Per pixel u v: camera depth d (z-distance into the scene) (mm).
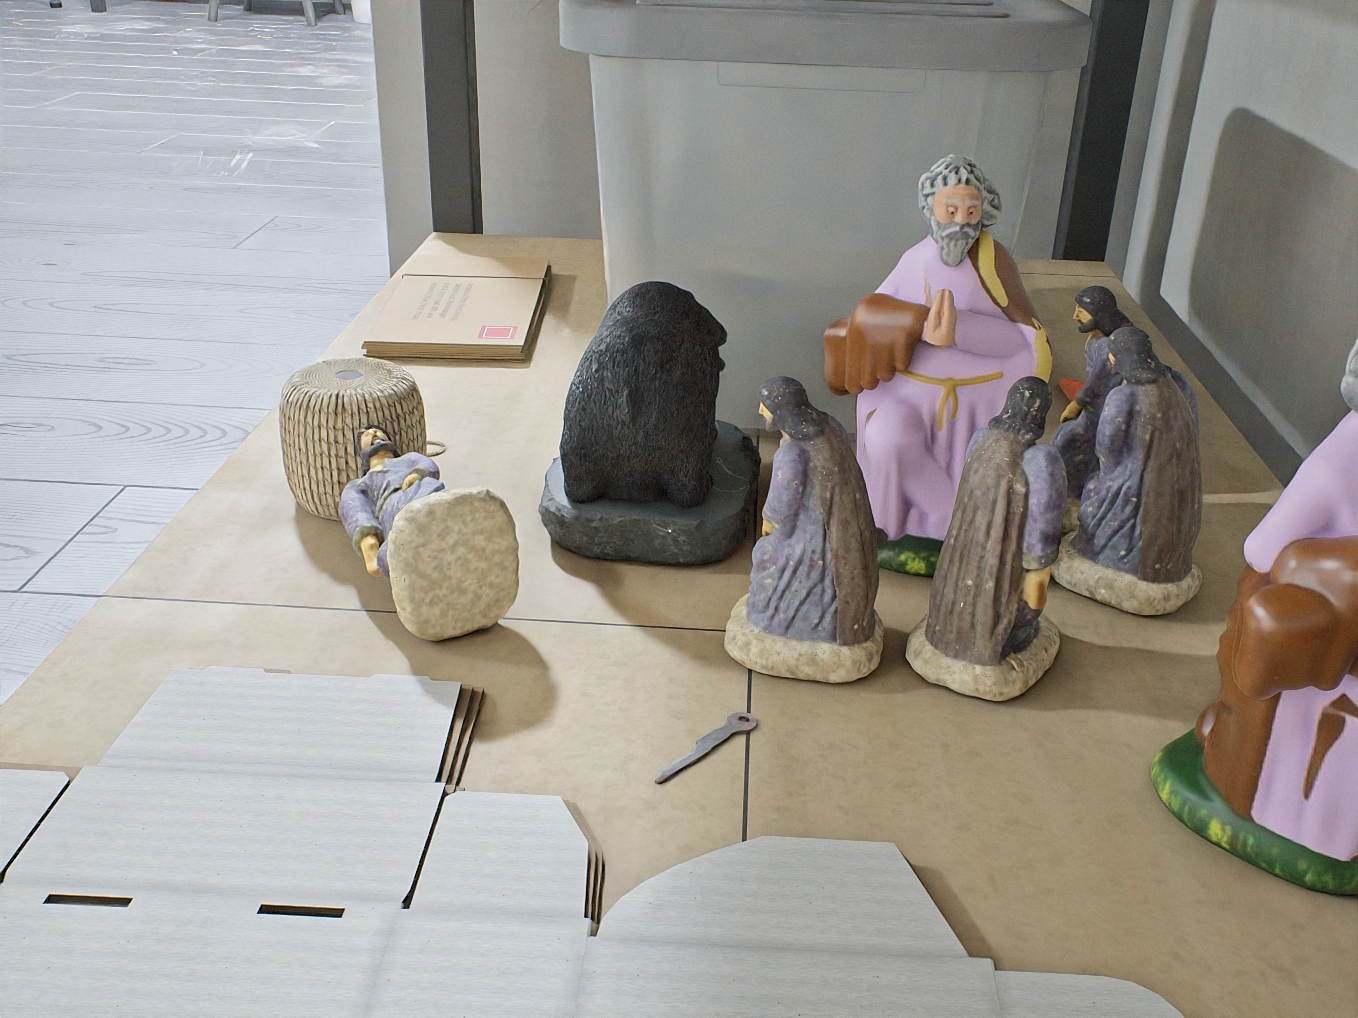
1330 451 442
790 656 582
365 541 633
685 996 414
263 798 493
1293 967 446
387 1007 407
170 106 2850
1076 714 572
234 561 671
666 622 630
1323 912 469
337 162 2418
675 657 603
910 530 683
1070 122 1295
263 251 1890
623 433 651
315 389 690
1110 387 691
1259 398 979
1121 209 1328
